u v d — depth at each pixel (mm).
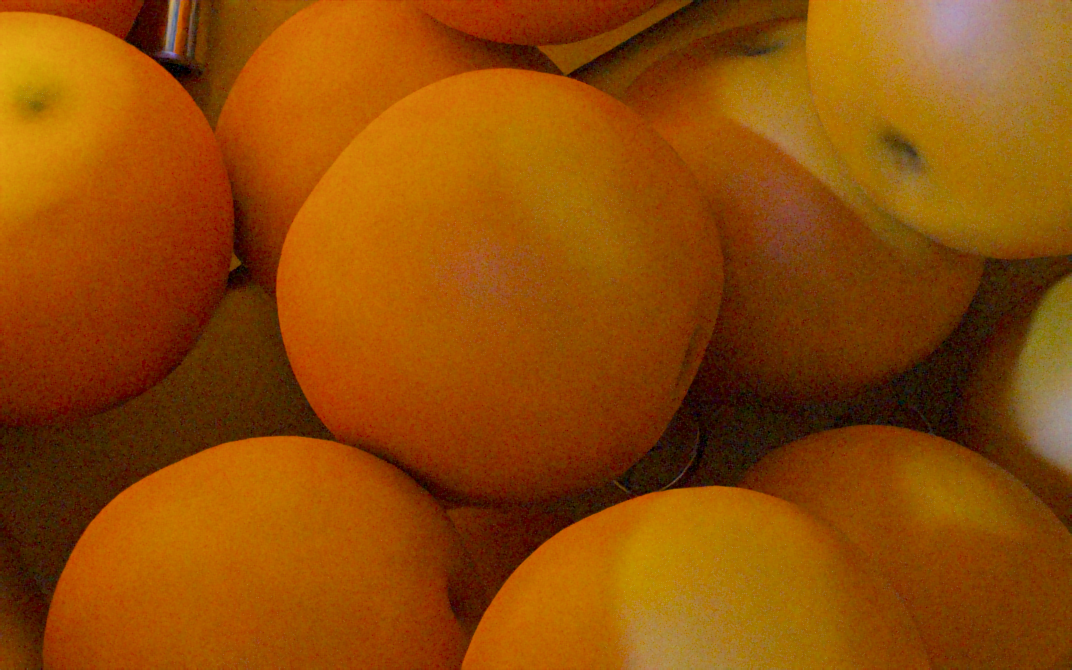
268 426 556
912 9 425
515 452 437
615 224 433
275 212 499
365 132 451
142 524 425
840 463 460
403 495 435
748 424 550
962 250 455
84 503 553
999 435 494
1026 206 432
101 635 418
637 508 408
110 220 467
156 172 473
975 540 450
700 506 404
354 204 438
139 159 471
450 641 425
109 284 469
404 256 430
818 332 481
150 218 471
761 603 390
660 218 439
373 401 437
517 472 441
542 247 428
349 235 436
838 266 477
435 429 435
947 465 460
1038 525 460
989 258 557
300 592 413
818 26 446
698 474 548
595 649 388
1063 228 436
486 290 427
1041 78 419
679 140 483
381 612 417
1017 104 421
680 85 489
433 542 432
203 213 482
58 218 463
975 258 493
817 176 475
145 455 555
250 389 557
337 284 436
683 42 572
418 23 503
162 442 555
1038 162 425
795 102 479
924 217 447
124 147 471
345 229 437
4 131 466
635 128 449
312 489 426
